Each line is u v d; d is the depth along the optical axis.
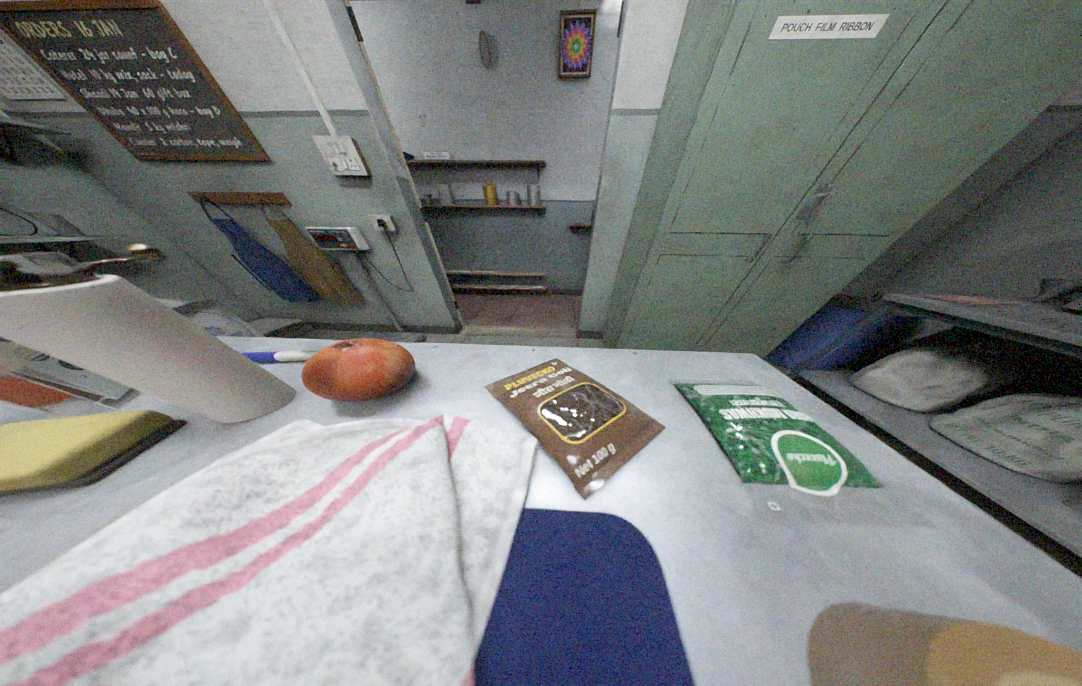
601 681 0.083
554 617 0.097
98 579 0.080
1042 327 0.600
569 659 0.088
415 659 0.076
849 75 0.537
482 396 0.222
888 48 0.507
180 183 1.108
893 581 0.110
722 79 0.553
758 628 0.096
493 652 0.089
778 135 0.618
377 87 0.941
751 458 0.154
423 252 1.308
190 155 1.006
